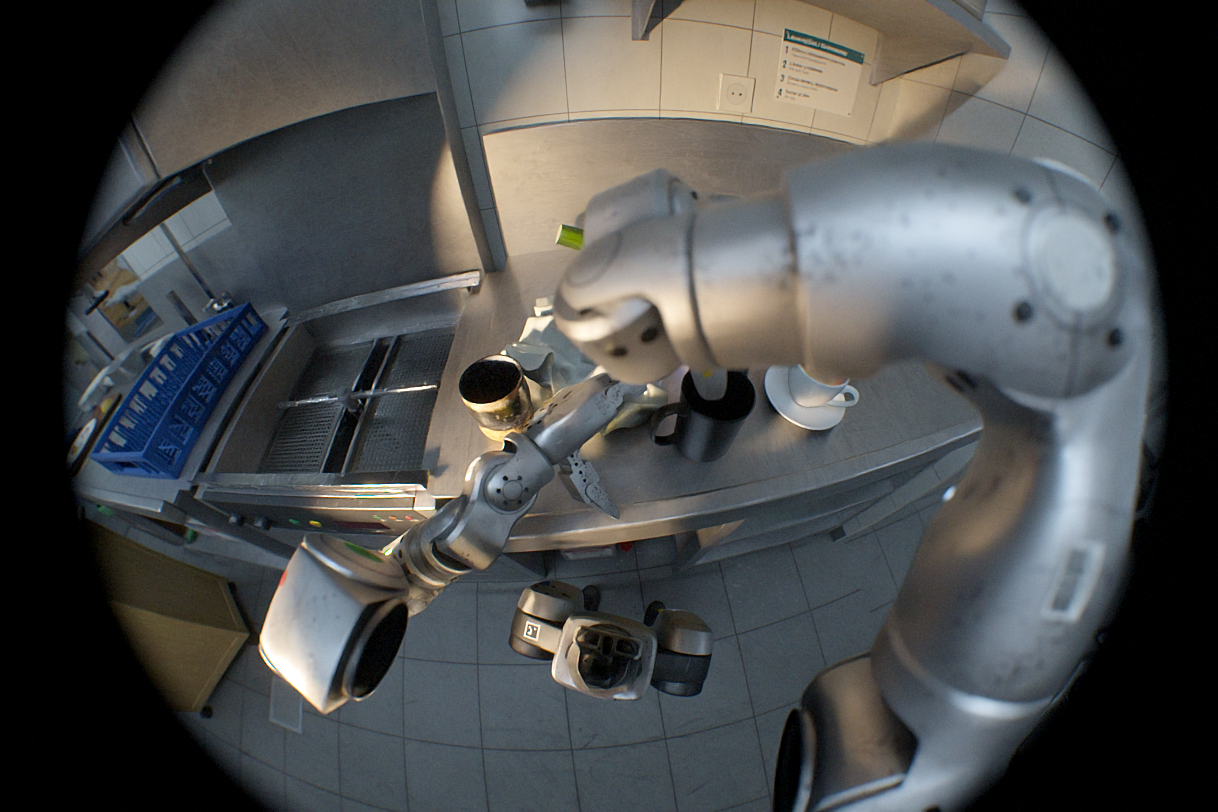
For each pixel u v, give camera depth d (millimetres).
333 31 154
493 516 234
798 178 69
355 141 435
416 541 238
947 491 1129
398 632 132
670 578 1044
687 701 763
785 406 442
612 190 136
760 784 544
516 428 397
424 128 459
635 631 363
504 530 235
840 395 444
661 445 391
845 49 439
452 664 826
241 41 76
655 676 352
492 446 424
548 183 647
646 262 96
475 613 953
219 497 350
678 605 980
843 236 61
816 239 65
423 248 648
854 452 398
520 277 697
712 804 519
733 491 351
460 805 495
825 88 520
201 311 617
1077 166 183
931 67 380
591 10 403
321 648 81
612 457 412
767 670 803
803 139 598
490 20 389
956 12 181
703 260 86
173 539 687
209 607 593
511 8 378
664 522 334
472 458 411
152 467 301
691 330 94
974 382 60
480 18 382
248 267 588
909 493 718
